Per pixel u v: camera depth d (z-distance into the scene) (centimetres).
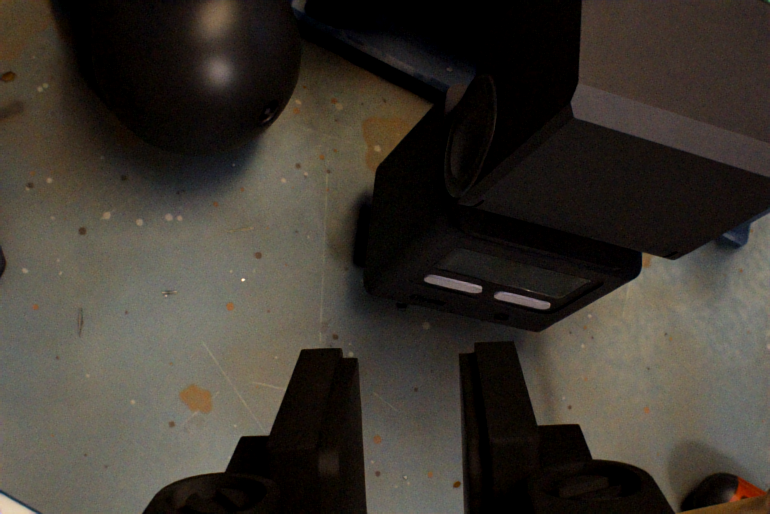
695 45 25.9
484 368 14.1
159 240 36.1
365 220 38.7
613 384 40.2
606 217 29.1
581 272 32.6
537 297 34.9
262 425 35.5
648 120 25.0
